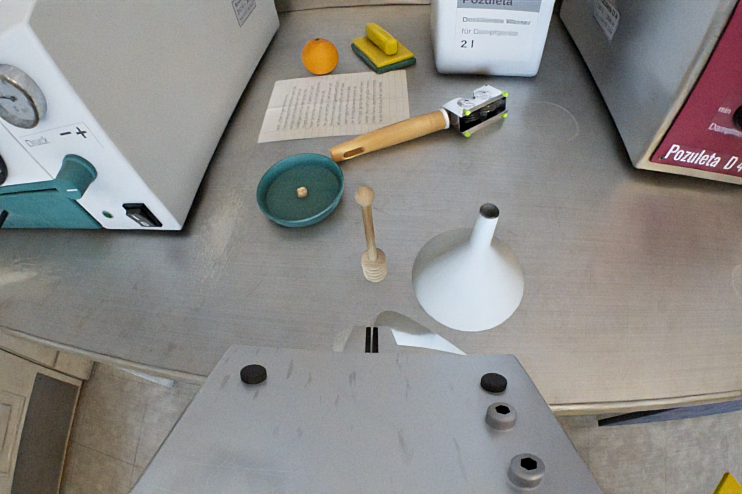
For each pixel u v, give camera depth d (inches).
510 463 2.10
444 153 15.11
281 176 14.98
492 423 2.56
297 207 14.20
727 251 11.63
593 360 10.50
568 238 12.68
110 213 13.21
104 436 43.16
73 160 9.99
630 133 13.34
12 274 14.44
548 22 14.32
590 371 10.34
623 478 35.34
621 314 11.08
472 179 14.33
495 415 2.55
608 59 14.49
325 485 2.02
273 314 12.31
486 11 14.21
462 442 2.43
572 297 11.60
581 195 13.55
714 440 34.84
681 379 9.69
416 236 13.28
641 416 27.54
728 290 10.85
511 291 11.31
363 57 18.73
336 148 14.78
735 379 9.25
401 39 19.95
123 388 46.66
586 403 9.93
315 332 11.89
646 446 36.66
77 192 10.22
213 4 13.85
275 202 14.43
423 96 17.06
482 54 16.26
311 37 21.01
